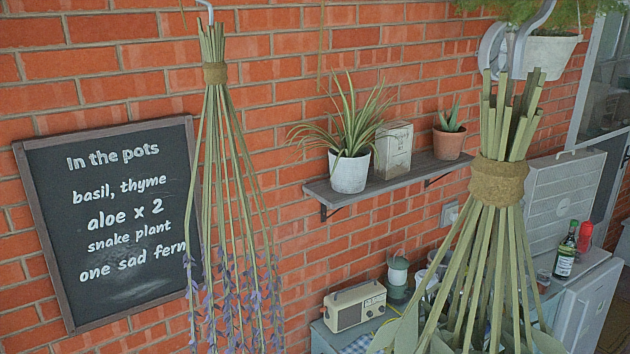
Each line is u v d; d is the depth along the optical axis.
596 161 2.180
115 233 1.204
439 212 2.047
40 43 0.981
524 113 0.132
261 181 1.437
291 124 1.430
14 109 0.995
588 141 2.674
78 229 1.146
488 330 1.732
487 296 0.159
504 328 0.160
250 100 1.318
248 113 1.328
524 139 0.127
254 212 1.463
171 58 1.150
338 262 1.775
